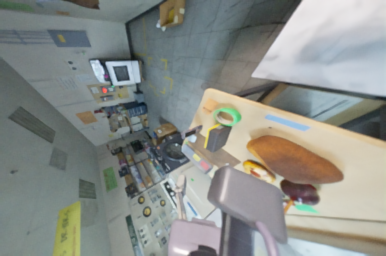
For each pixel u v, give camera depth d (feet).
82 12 6.174
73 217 4.485
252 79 3.320
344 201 0.892
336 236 1.116
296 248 1.396
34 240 4.193
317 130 0.859
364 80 0.842
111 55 9.814
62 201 6.301
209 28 3.762
